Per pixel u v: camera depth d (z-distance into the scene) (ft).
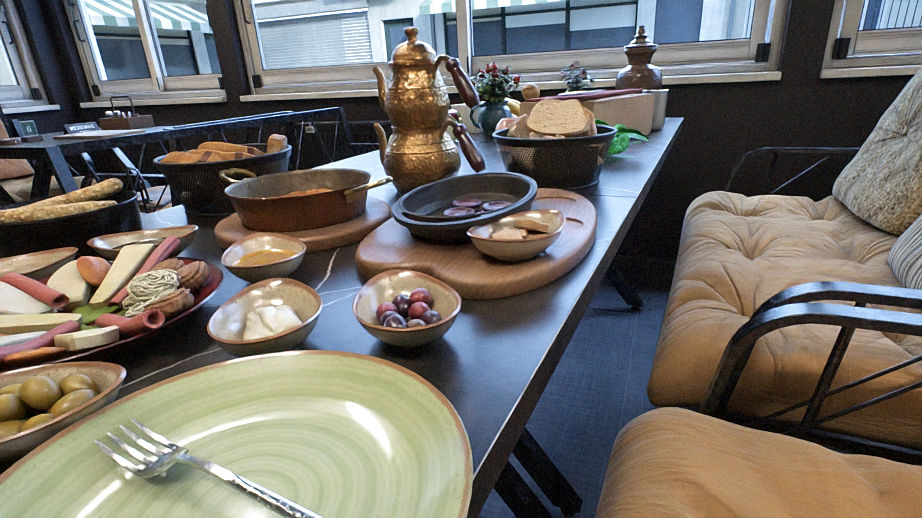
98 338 1.197
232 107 9.643
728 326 2.941
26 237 1.887
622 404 4.870
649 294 7.114
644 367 5.435
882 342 2.711
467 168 3.560
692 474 1.863
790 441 2.058
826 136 6.442
